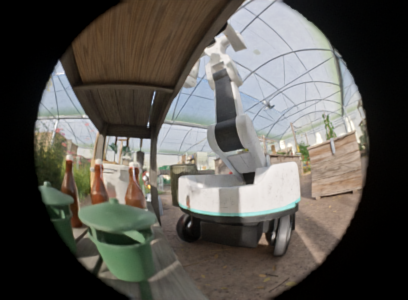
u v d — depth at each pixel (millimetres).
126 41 180
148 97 590
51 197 54
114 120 756
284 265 179
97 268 56
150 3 90
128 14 100
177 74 358
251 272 209
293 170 313
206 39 209
